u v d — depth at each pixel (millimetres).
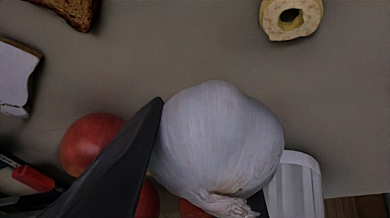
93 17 213
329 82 233
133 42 233
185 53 234
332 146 294
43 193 500
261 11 186
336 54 213
